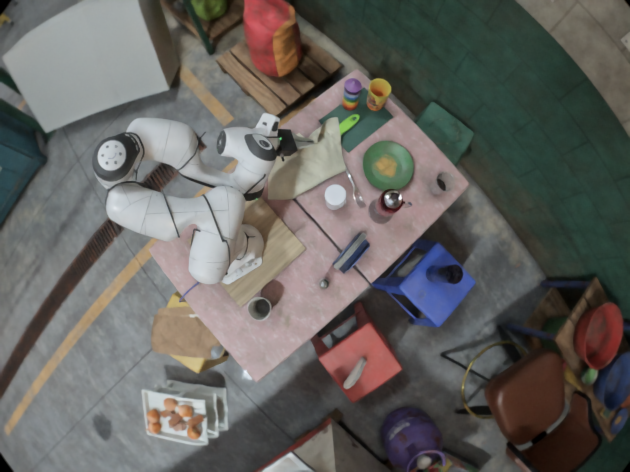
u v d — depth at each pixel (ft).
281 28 4.706
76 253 6.264
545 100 3.373
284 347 3.788
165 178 6.425
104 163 2.013
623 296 3.971
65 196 6.404
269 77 6.295
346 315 6.142
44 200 6.400
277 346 3.789
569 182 3.942
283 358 3.775
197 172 2.763
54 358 5.993
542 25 2.560
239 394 5.979
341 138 4.031
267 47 5.204
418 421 4.983
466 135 4.973
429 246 4.986
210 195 2.659
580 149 3.347
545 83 3.172
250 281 3.838
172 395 5.121
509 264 6.224
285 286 3.862
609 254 3.889
